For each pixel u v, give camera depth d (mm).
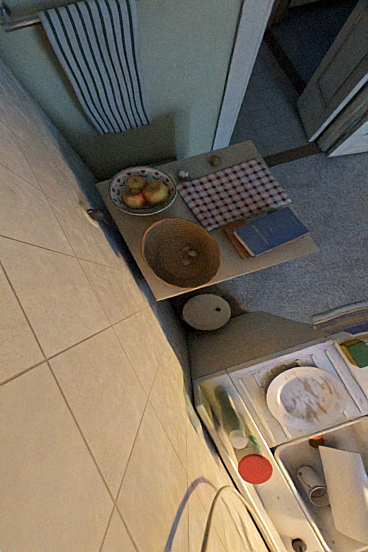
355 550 606
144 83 644
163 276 610
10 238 199
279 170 1613
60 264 265
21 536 97
